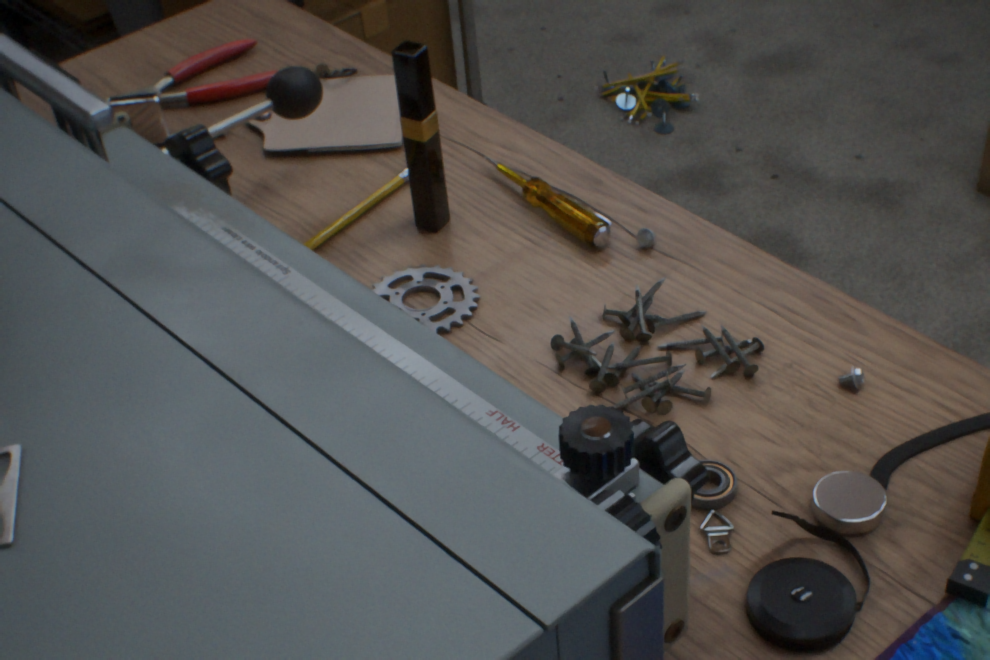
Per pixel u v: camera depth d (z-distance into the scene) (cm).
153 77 108.6
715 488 74.2
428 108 86.8
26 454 51.9
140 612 46.3
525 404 63.3
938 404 79.3
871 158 262.0
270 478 50.5
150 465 51.2
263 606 46.3
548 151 99.2
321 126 101.3
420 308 87.1
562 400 80.6
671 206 93.9
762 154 264.2
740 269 88.8
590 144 268.7
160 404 53.6
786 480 75.4
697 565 71.4
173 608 46.4
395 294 87.5
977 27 295.8
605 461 56.3
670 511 58.6
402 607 46.1
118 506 49.8
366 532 48.5
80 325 57.2
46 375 55.0
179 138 81.3
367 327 67.5
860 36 294.7
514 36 299.8
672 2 308.3
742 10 304.6
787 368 81.9
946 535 72.2
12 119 68.9
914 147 264.1
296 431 52.5
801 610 67.5
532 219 93.4
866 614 68.8
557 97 281.4
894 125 269.8
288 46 111.3
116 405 53.6
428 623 45.5
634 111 273.7
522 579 46.7
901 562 71.1
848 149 264.4
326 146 99.3
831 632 66.8
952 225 246.1
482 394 63.9
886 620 68.5
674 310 86.1
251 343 56.0
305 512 49.3
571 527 48.3
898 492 74.5
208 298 58.2
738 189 256.2
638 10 306.2
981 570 68.8
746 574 70.8
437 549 47.8
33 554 48.3
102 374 55.0
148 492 50.2
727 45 294.0
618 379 80.7
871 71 284.4
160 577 47.3
